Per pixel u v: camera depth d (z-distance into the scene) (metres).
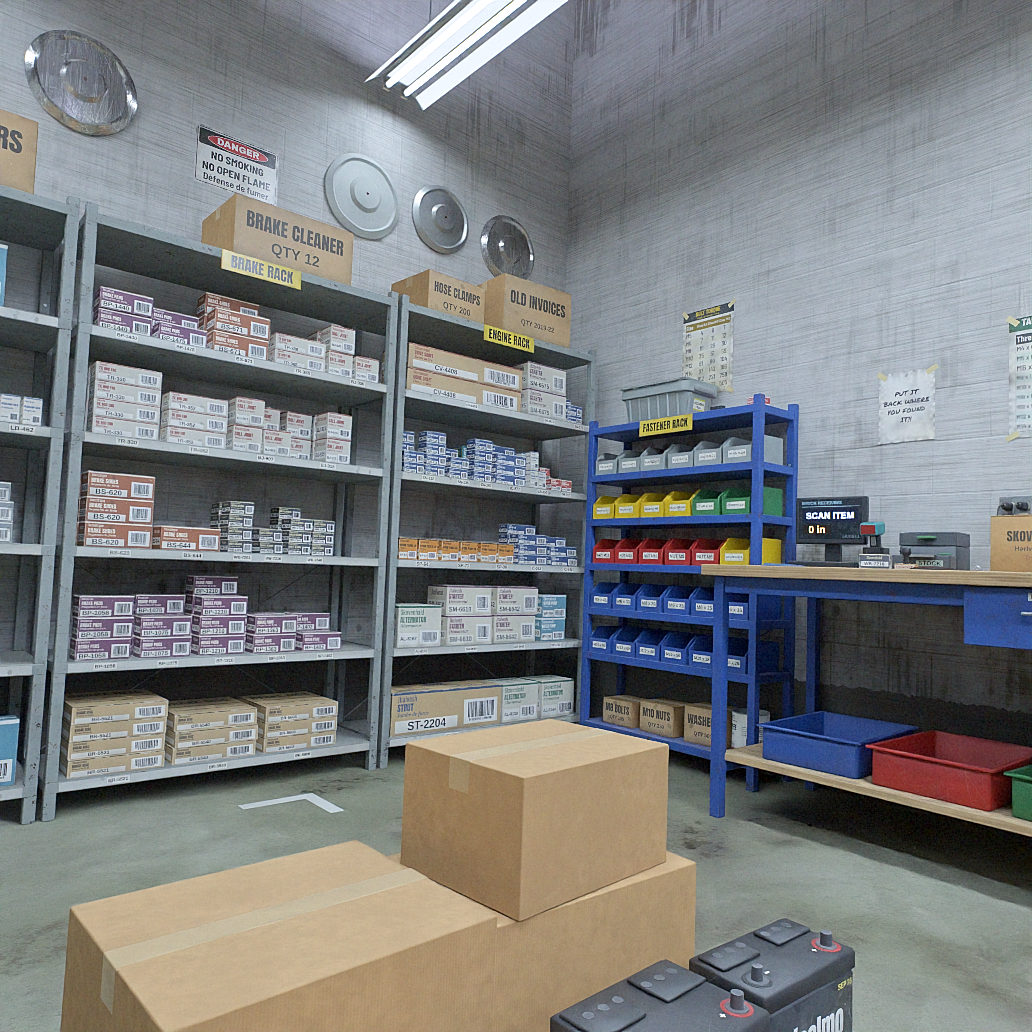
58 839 2.388
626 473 3.822
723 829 2.703
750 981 1.089
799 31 3.609
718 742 2.841
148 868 2.190
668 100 4.184
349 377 3.270
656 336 4.134
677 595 3.667
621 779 1.282
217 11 3.407
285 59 3.600
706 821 2.783
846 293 3.347
